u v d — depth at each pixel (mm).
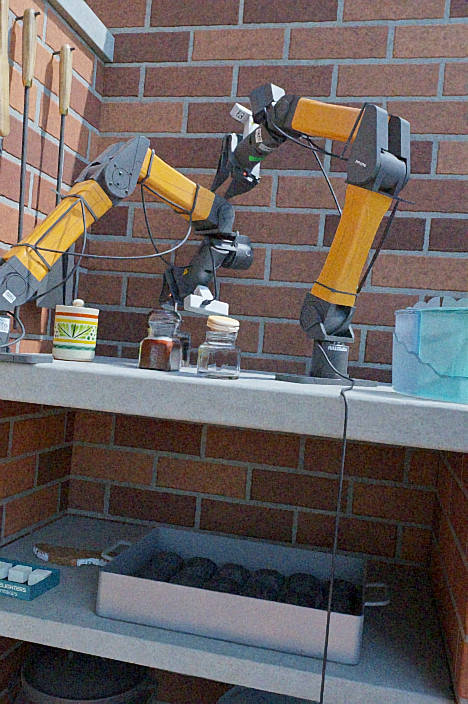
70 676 1183
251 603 967
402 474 1412
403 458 1412
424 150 1408
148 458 1545
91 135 1539
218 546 1265
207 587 1109
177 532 1284
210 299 1280
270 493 1478
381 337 1425
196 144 1525
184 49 1534
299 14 1472
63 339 1126
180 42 1536
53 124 1367
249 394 879
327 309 1086
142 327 1552
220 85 1513
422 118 1409
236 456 1496
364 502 1430
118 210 1568
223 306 1290
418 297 1408
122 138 1568
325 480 1450
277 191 1480
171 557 1222
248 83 1498
